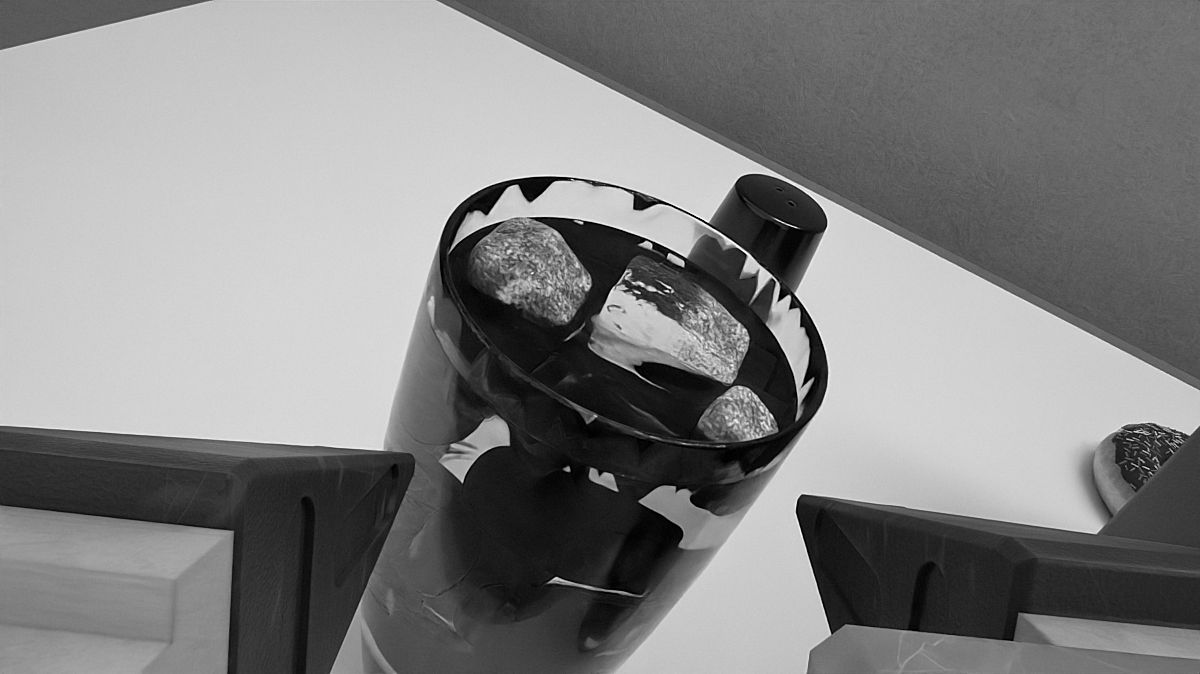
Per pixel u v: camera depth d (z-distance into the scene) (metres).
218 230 0.360
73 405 0.271
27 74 0.398
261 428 0.290
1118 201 0.686
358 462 0.088
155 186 0.368
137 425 0.274
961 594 0.065
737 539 0.327
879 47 0.689
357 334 0.341
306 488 0.071
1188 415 0.547
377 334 0.345
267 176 0.402
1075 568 0.057
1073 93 0.658
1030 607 0.057
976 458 0.425
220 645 0.057
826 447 0.390
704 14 0.723
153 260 0.333
